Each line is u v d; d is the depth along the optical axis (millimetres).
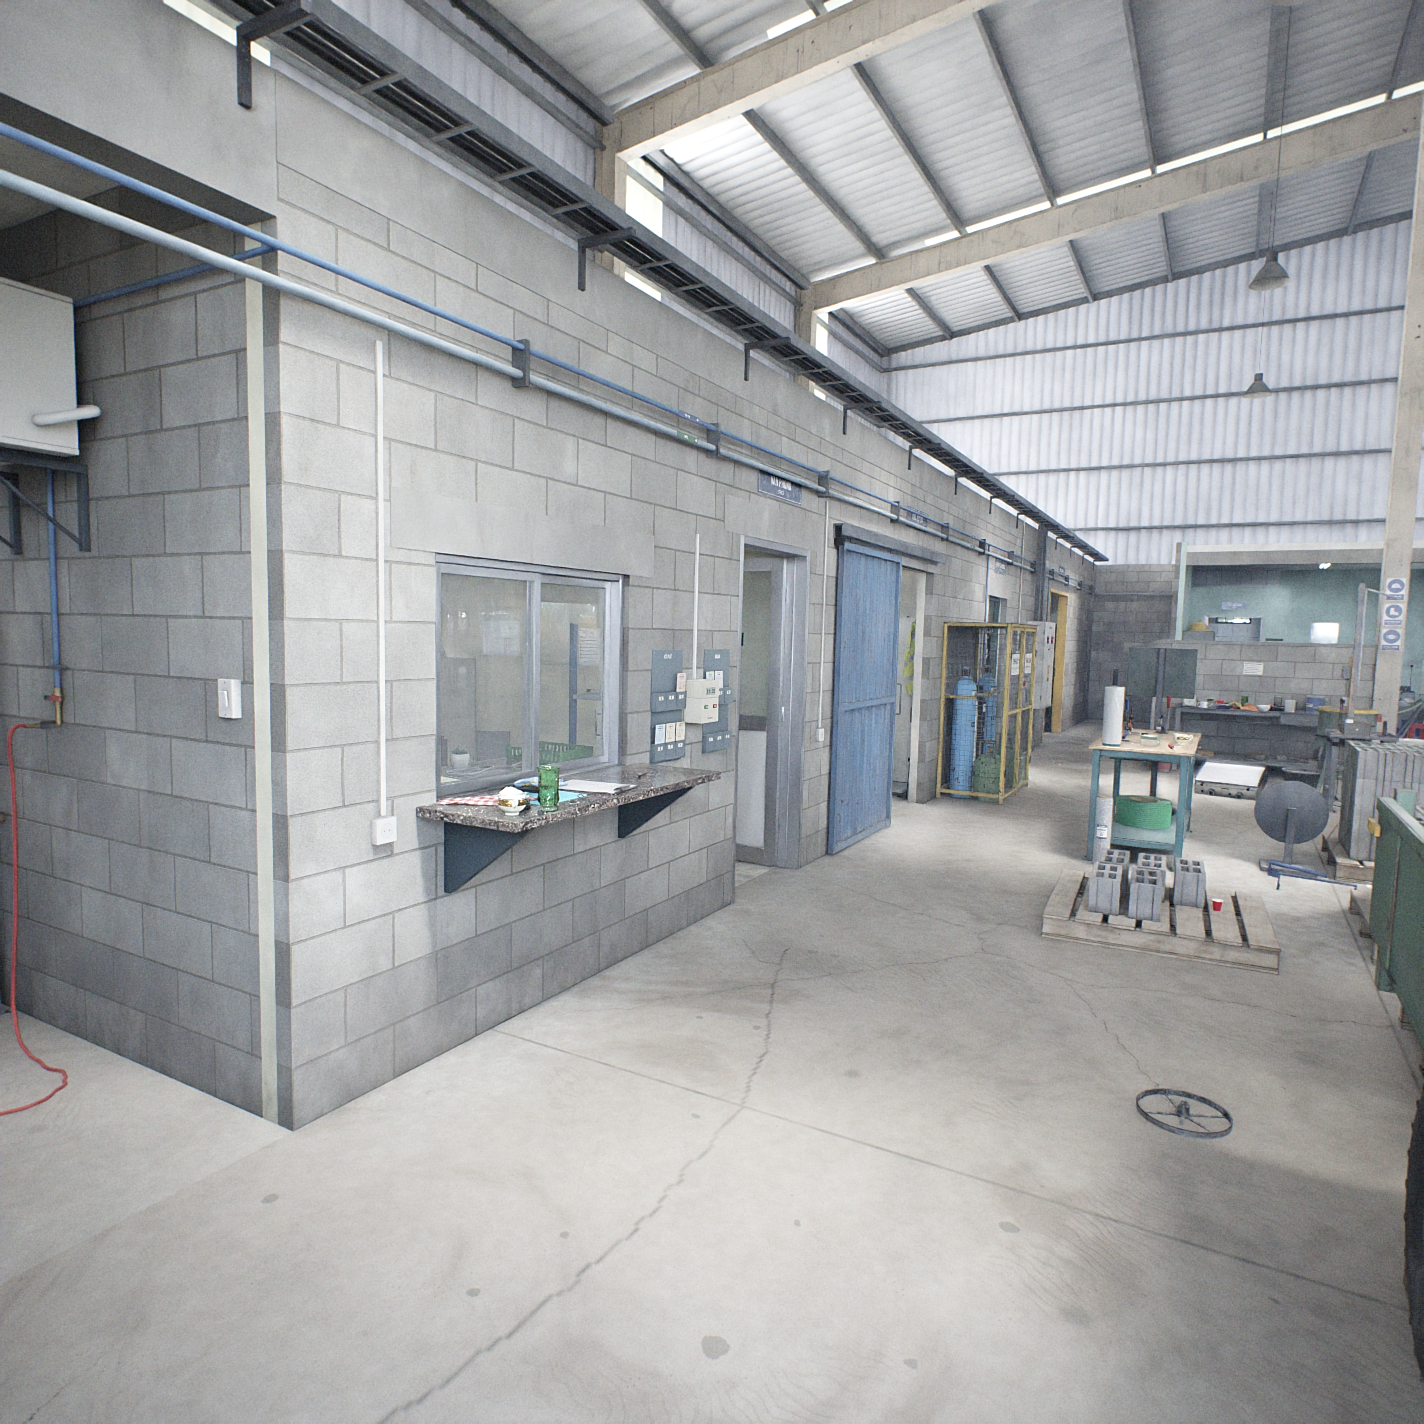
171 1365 1962
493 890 3604
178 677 3013
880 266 15867
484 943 3579
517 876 3723
